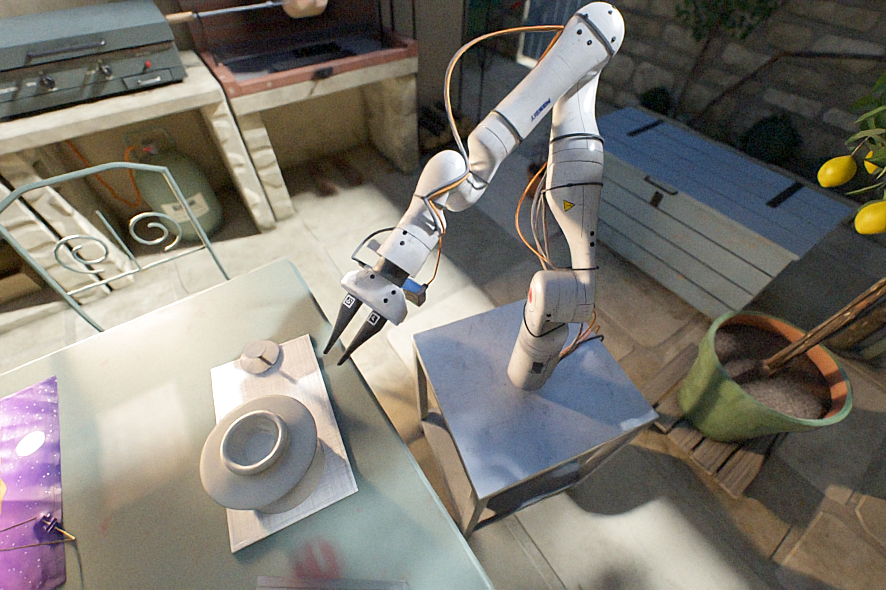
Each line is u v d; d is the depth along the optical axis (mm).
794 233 1411
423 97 2829
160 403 718
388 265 584
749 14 2245
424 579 549
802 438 1424
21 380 743
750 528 1229
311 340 816
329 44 2073
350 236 2141
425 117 2786
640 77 3017
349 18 2121
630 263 2030
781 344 1237
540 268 1997
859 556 1177
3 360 1597
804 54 2134
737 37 2421
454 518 1242
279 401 605
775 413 1031
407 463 655
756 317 1264
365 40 2172
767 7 2179
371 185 2468
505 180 2529
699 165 1710
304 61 1899
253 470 511
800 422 1015
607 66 3204
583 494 1293
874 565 1161
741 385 1138
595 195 610
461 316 1783
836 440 1420
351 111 2575
